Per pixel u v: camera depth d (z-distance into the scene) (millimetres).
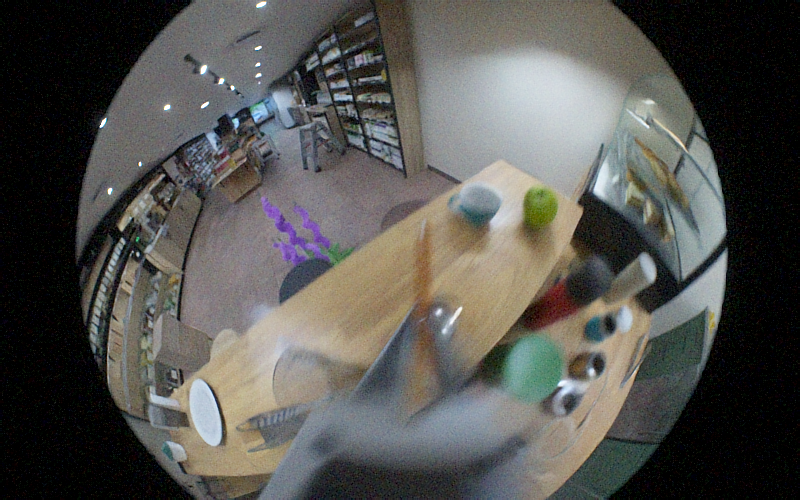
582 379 237
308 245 1114
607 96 376
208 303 1642
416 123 1846
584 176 698
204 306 1621
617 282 304
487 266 355
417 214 462
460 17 630
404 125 1782
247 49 805
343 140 3214
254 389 254
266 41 881
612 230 344
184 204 2714
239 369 279
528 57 601
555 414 205
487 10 465
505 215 422
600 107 465
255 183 2999
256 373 276
